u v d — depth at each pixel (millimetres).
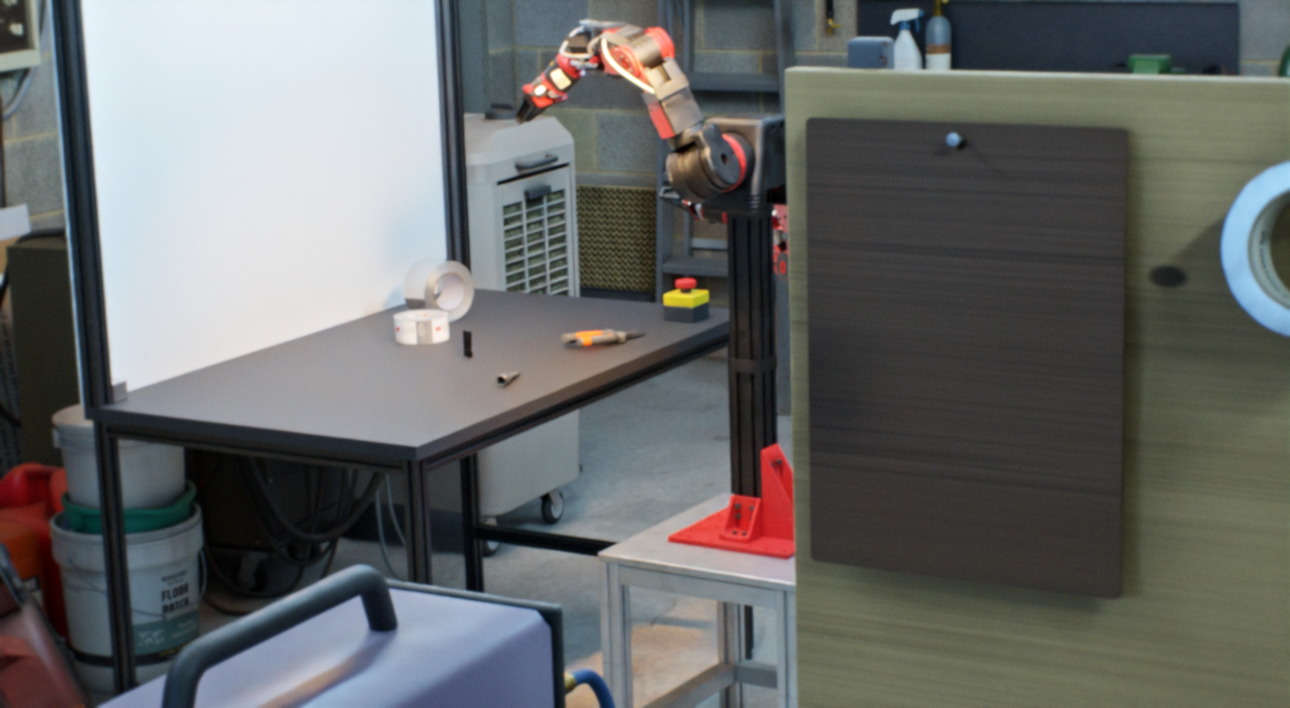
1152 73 6700
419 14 5336
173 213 4704
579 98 8240
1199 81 1612
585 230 8252
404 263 5360
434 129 5417
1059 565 1703
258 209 4920
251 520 5752
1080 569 1696
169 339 4722
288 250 5012
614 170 8230
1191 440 1663
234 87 4828
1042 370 1683
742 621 4880
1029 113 1673
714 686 4813
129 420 4481
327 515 5967
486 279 5901
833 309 1752
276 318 4996
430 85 5391
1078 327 1665
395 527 5909
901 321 1728
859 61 1746
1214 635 1682
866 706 1826
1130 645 1714
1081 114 1655
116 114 4548
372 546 6224
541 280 6126
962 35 7514
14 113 6311
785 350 7363
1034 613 1745
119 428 4512
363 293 5241
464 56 8191
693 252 8143
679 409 7520
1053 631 1740
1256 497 1648
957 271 1701
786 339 7354
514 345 4915
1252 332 1627
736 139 4328
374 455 4210
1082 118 1655
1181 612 1690
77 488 5180
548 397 4506
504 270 5939
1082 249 1653
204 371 4780
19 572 5308
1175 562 1685
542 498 6342
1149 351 1665
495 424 4362
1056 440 1687
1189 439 1663
